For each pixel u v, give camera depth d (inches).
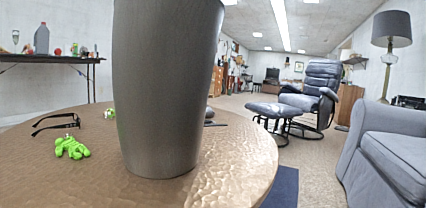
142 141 8.19
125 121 8.02
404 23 31.83
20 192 4.58
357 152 28.74
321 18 105.68
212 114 26.25
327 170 39.99
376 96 69.49
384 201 15.17
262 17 130.60
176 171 9.75
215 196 8.62
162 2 5.90
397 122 25.06
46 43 33.06
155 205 7.14
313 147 57.17
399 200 12.50
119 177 8.64
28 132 10.23
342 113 94.79
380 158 18.73
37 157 7.58
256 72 307.48
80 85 63.26
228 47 219.51
